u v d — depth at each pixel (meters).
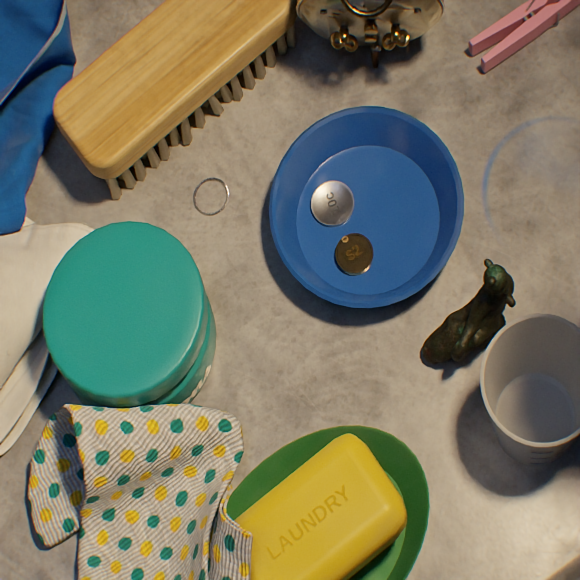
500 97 0.762
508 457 0.692
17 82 0.763
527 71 0.766
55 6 0.799
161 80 0.742
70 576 0.697
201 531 0.674
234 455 0.695
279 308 0.734
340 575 0.643
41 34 0.805
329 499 0.648
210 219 0.757
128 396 0.678
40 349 0.734
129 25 0.807
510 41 0.760
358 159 0.755
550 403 0.695
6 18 0.815
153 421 0.682
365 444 0.665
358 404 0.711
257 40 0.747
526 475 0.688
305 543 0.642
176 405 0.692
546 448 0.641
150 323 0.689
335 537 0.642
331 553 0.640
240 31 0.746
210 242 0.752
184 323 0.686
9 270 0.728
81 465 0.705
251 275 0.743
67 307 0.697
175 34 0.751
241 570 0.639
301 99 0.776
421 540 0.665
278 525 0.647
